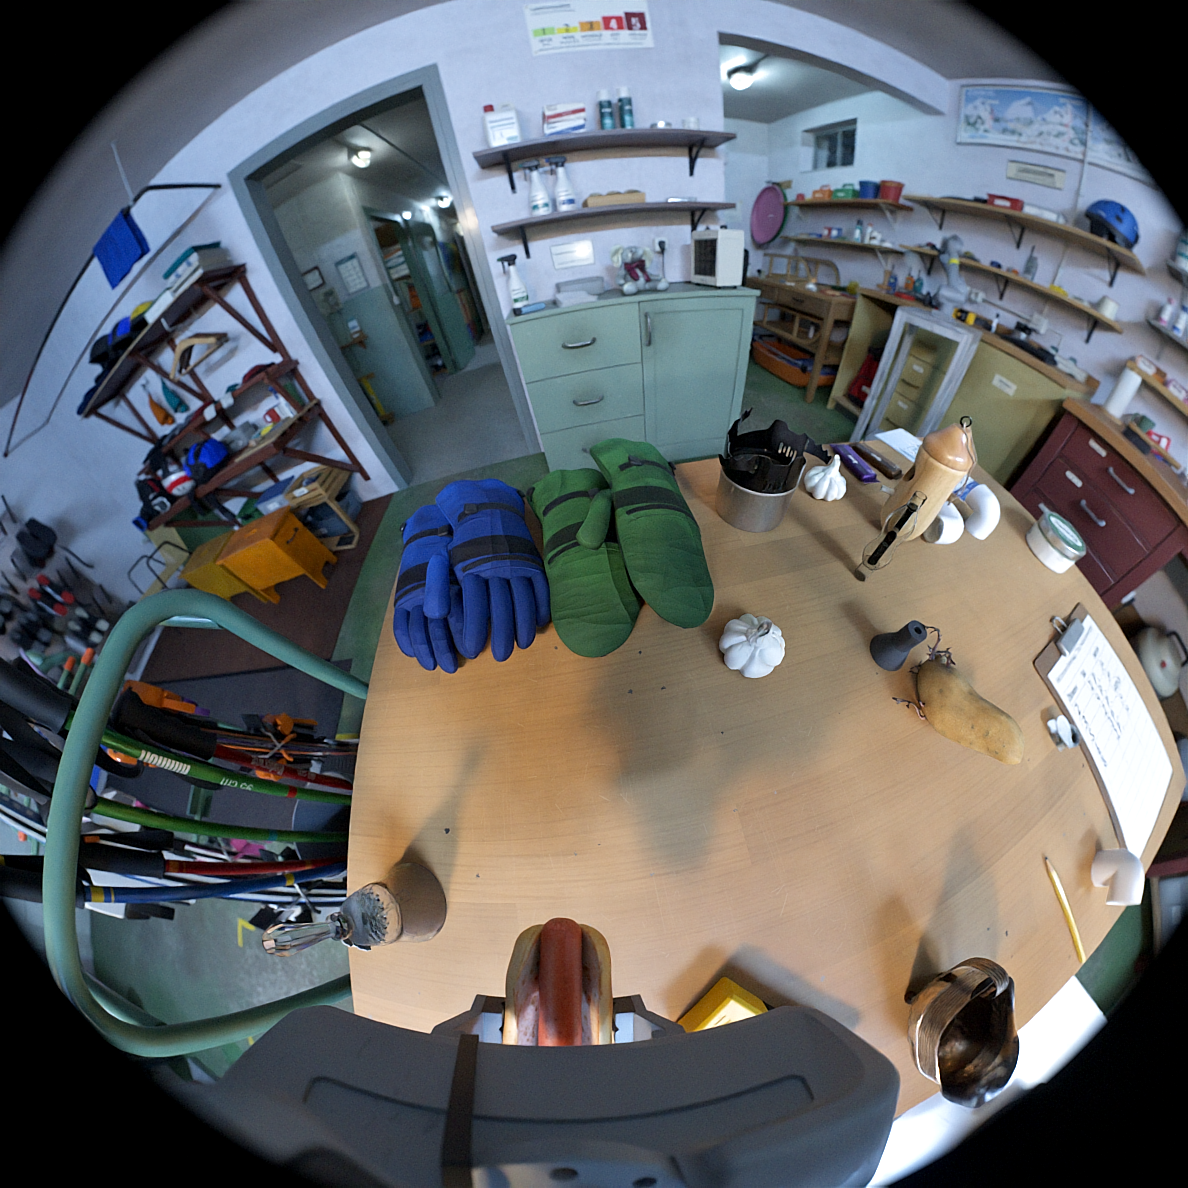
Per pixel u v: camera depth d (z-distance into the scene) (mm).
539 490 412
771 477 303
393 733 276
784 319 2519
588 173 860
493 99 548
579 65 467
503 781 242
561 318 1072
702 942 150
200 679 1226
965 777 169
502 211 944
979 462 997
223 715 1073
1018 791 140
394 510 1865
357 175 1319
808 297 1627
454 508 359
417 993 129
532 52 400
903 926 118
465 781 244
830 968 116
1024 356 605
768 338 2915
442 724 278
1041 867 89
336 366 1309
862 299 1351
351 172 1232
